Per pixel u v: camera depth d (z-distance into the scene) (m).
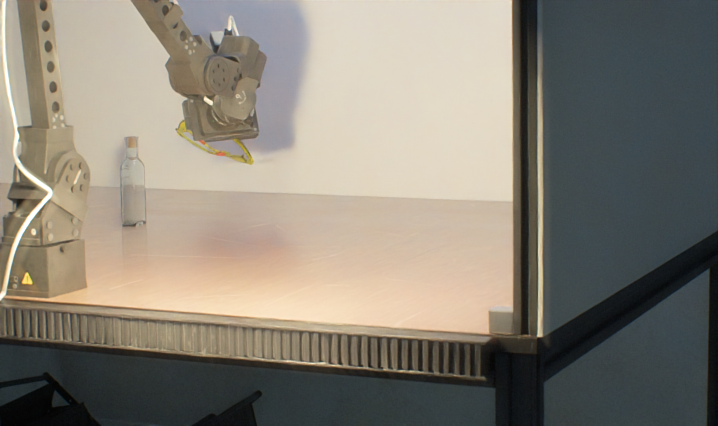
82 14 3.413
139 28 3.359
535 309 1.817
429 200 3.107
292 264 2.361
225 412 3.398
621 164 2.087
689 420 3.518
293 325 1.925
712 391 2.894
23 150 2.157
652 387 3.544
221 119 2.512
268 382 3.947
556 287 1.855
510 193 3.066
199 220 2.867
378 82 3.151
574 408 3.626
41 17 2.111
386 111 3.151
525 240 1.820
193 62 2.382
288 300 2.072
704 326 3.479
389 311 1.987
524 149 1.807
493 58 3.048
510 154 3.057
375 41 3.143
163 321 1.992
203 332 1.966
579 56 1.903
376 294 2.106
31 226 2.113
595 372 3.595
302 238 2.625
